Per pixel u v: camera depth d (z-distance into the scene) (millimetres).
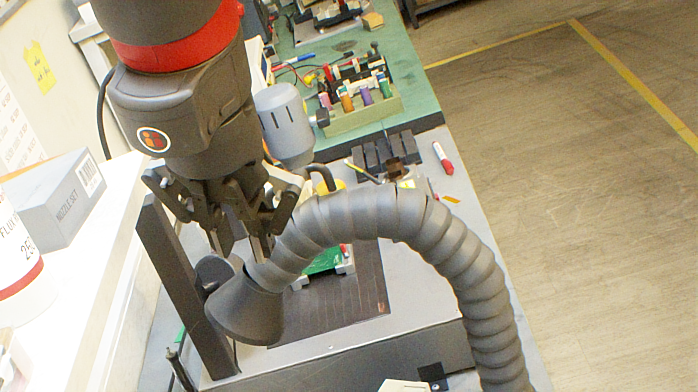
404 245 1163
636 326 2118
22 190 758
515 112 3309
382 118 1688
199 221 711
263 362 1080
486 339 864
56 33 1537
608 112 3023
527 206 2749
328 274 1179
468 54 3975
